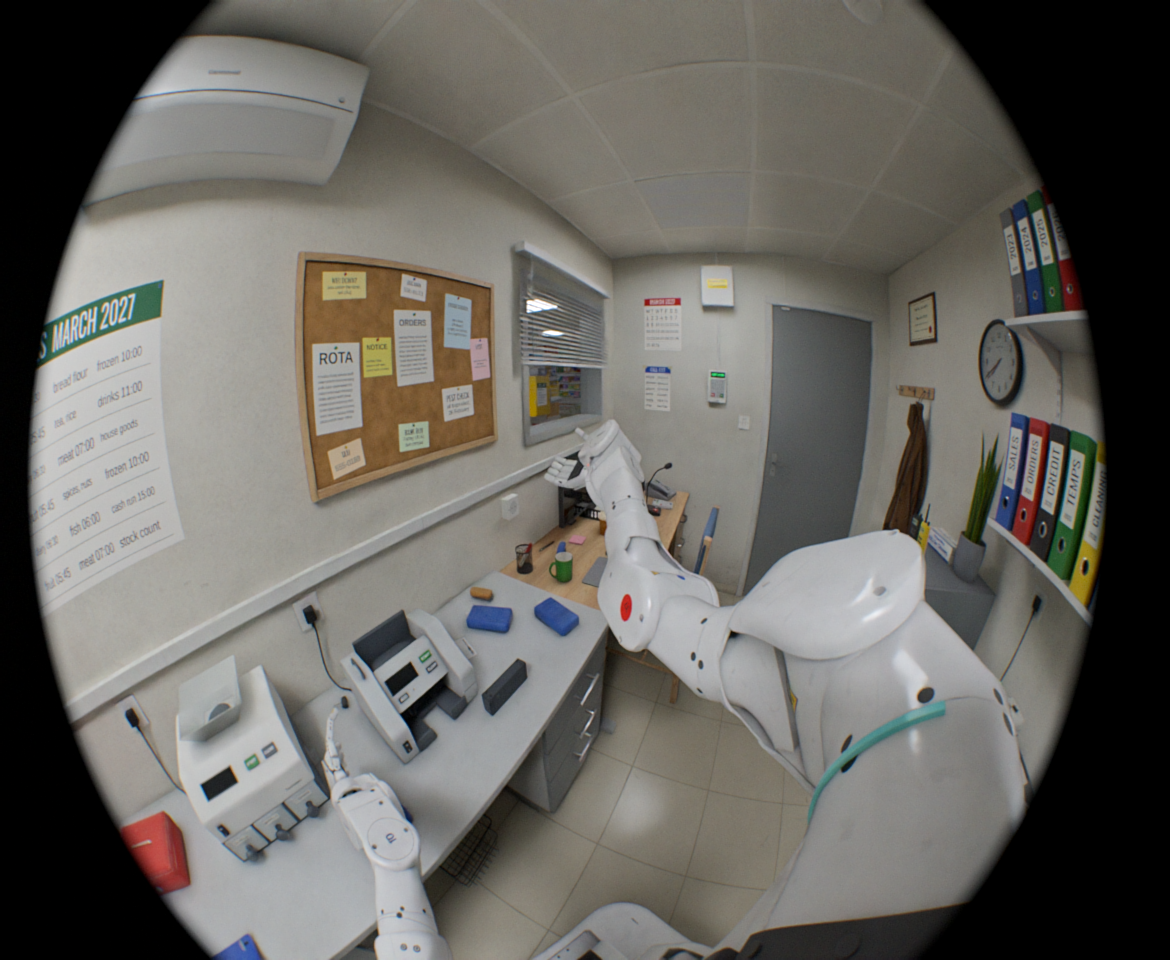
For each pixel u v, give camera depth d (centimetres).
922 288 76.5
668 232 166.4
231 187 24.5
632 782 108.9
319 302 57.3
